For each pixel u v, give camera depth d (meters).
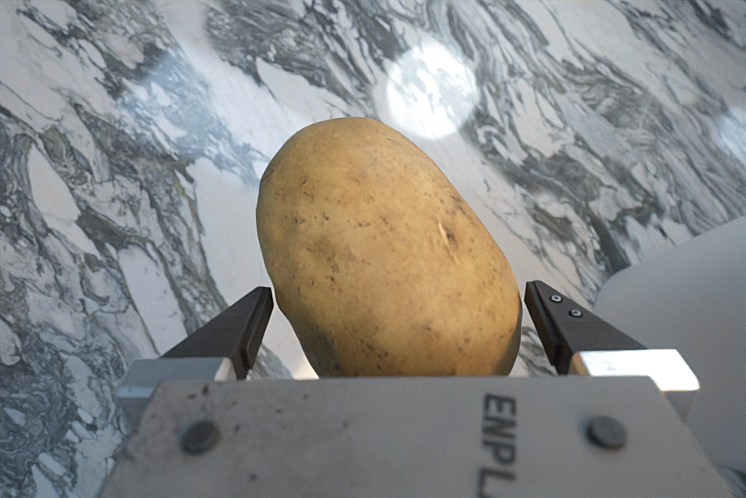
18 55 0.445
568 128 0.662
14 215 0.401
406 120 0.573
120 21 0.491
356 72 0.571
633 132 0.707
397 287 0.122
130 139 0.455
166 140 0.466
